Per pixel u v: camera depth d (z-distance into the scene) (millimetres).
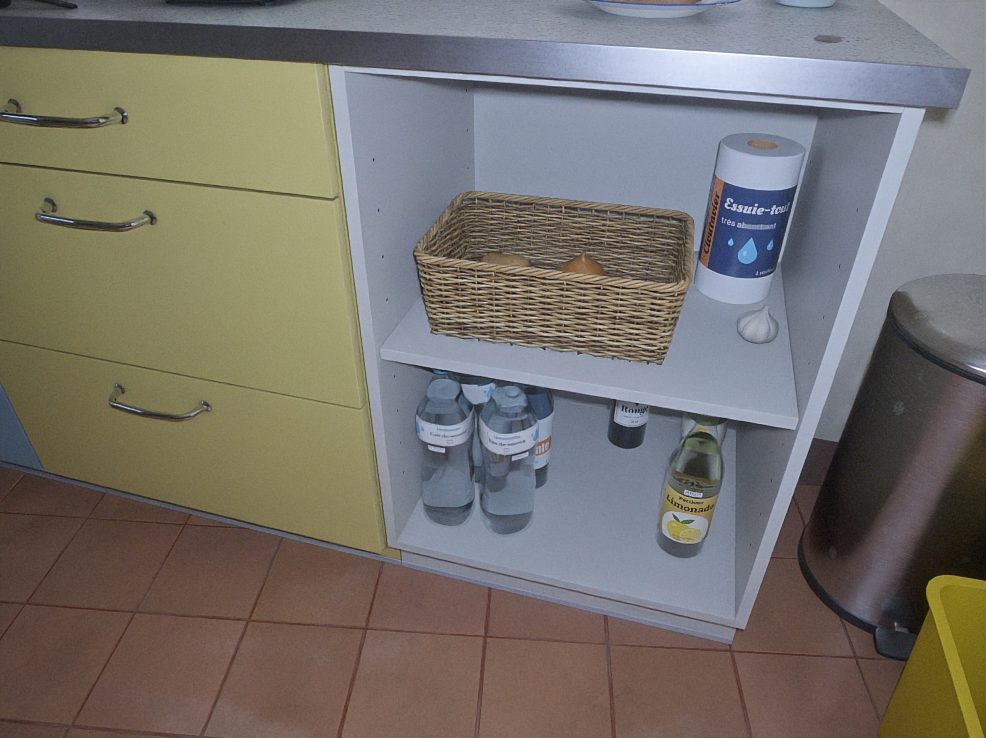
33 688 1053
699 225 1172
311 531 1165
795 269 1015
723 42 617
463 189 1186
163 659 1096
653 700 1046
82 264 966
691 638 1134
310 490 1104
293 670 1084
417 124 943
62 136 852
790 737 999
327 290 870
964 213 1066
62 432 1211
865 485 1048
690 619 1121
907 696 903
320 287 871
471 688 1061
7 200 938
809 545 1219
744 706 1040
